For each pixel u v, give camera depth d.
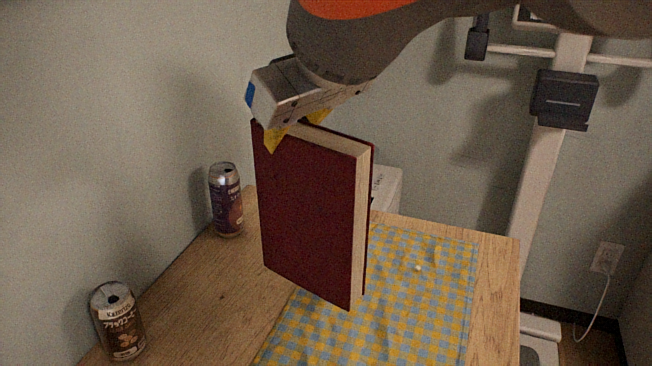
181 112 0.733
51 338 0.565
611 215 1.375
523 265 1.402
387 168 1.463
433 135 1.441
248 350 0.629
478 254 0.803
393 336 0.649
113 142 0.605
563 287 1.550
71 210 0.559
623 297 1.494
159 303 0.700
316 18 0.347
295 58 0.436
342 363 0.611
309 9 0.347
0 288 0.487
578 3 0.174
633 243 1.394
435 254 0.800
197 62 0.748
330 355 0.621
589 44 1.063
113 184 0.619
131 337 0.591
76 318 0.599
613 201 1.352
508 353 0.628
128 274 0.682
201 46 0.750
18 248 0.499
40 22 0.475
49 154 0.515
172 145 0.726
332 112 1.492
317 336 0.648
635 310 1.401
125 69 0.601
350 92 0.482
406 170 1.533
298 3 0.358
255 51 0.927
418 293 0.720
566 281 1.535
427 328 0.662
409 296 0.715
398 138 1.486
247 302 0.704
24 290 0.516
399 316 0.680
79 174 0.561
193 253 0.799
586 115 1.071
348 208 0.501
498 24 1.225
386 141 1.506
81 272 0.593
